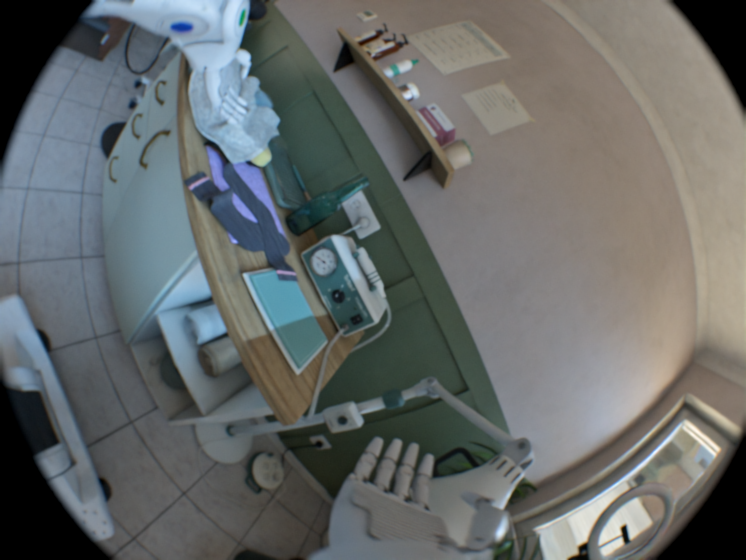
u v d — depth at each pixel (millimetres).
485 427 339
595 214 613
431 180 715
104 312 429
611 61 447
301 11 725
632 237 579
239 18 130
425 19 638
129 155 381
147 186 353
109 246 428
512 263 691
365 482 133
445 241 724
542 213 657
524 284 688
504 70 618
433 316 749
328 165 768
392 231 740
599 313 635
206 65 176
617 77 474
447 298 727
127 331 426
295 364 362
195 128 330
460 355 733
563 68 554
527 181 657
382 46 570
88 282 381
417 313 757
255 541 412
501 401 727
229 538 341
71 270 305
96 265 433
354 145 737
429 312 750
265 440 880
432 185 716
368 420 823
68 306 268
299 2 720
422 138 590
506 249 691
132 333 422
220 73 213
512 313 702
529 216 667
